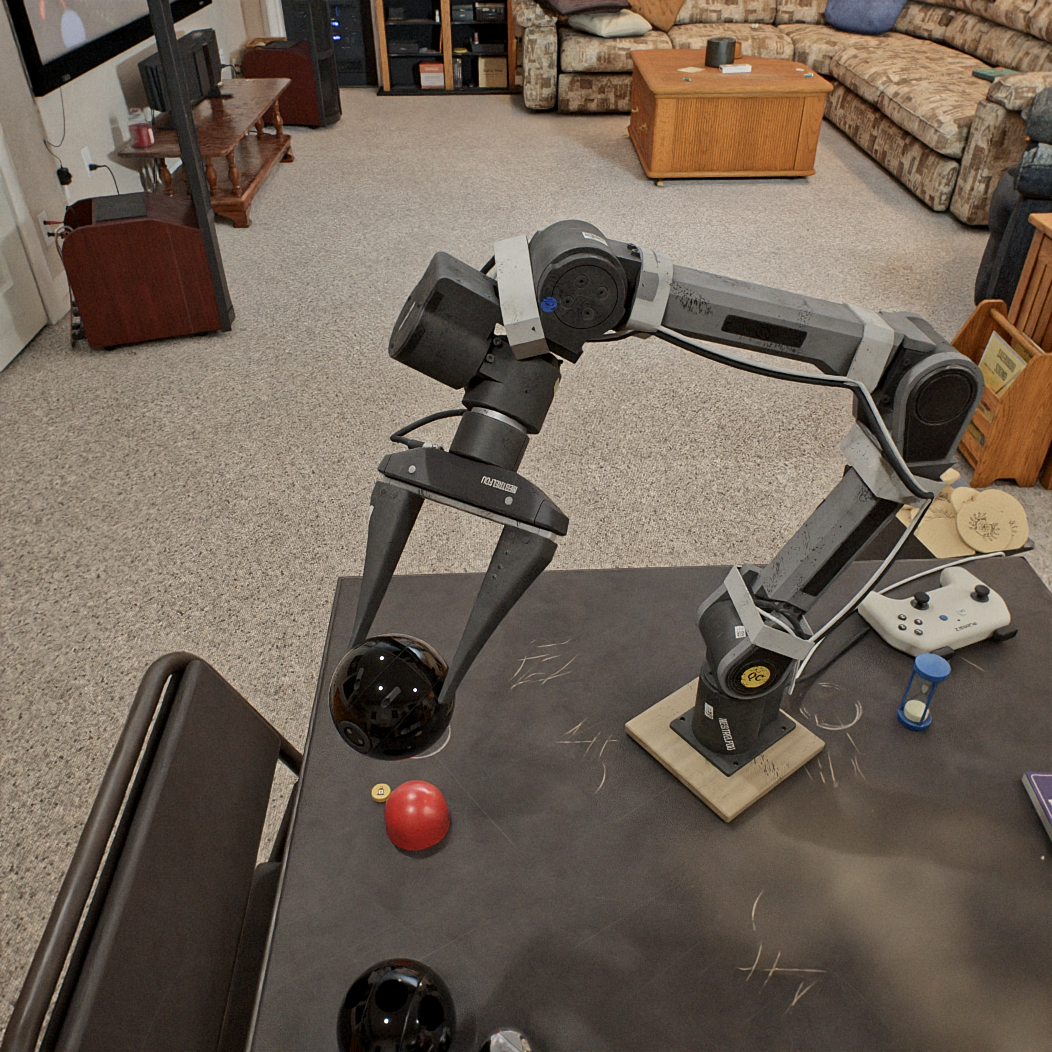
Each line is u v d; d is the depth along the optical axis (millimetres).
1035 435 2423
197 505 2486
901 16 5715
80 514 2457
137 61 4257
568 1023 702
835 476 2574
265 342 3293
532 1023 702
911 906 776
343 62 6643
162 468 2635
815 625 1054
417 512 663
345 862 814
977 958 740
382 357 3190
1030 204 2844
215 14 5394
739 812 844
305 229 4251
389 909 778
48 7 3421
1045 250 2502
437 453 641
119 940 711
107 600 2177
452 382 618
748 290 627
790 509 2449
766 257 3921
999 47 4861
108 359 3195
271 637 2071
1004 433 2418
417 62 6536
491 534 2372
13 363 3176
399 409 2897
